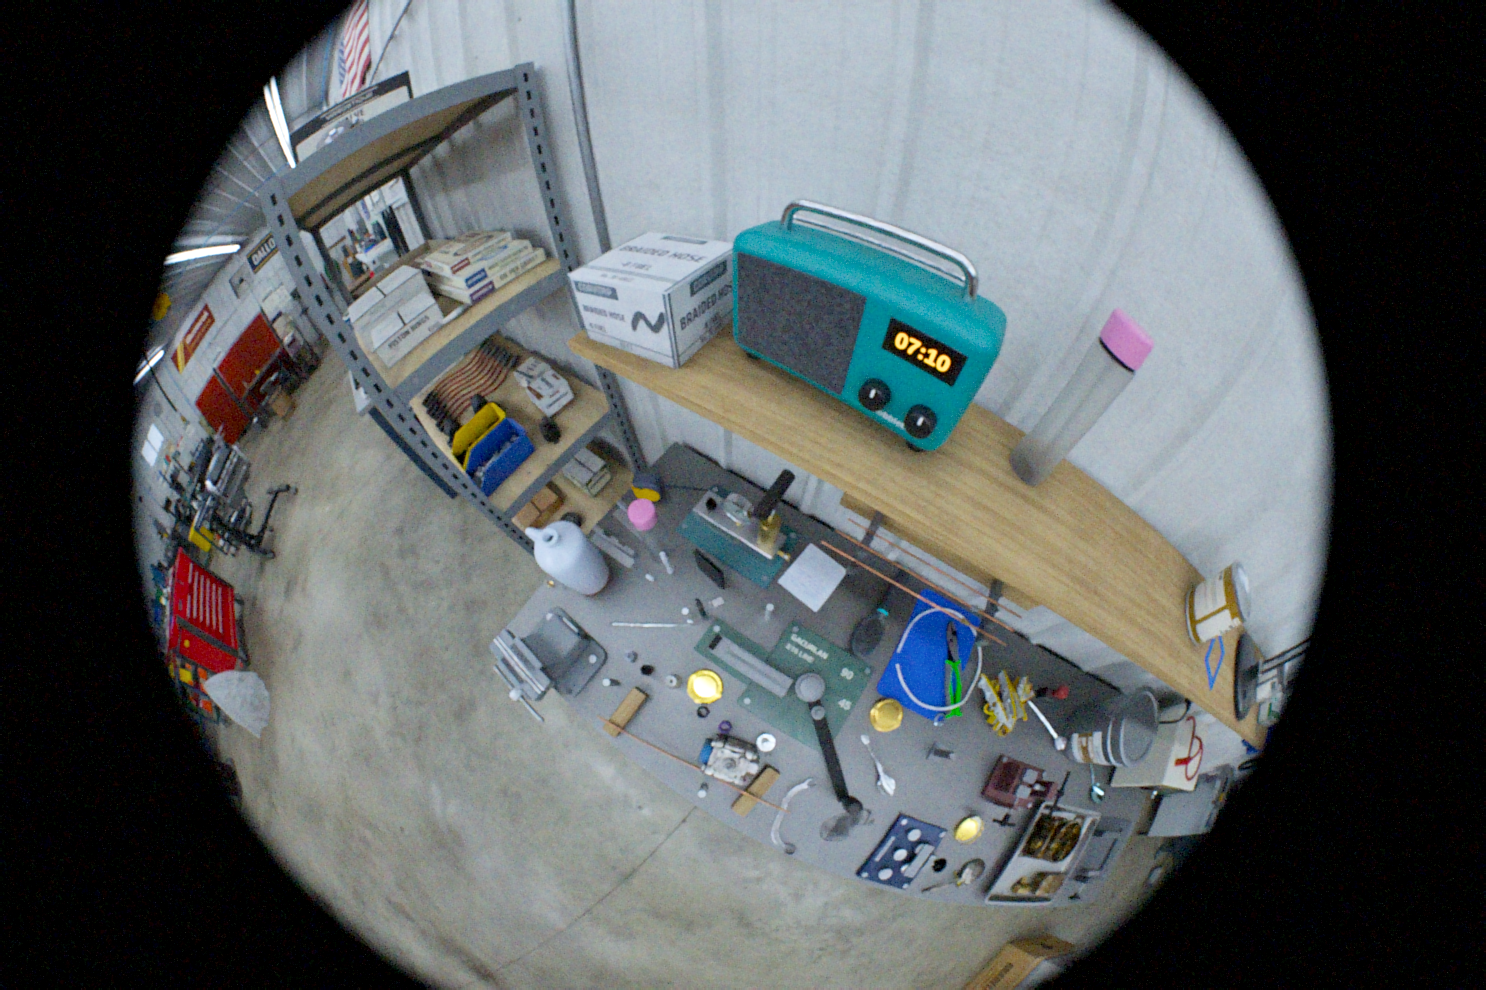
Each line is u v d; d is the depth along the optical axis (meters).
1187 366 0.149
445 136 0.469
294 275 0.176
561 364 1.084
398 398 0.436
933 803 0.430
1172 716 0.239
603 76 0.287
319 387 3.014
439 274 0.577
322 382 3.081
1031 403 0.322
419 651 1.338
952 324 0.214
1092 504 0.286
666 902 0.740
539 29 0.212
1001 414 0.366
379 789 0.767
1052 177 0.158
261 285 2.109
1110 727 0.315
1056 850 0.219
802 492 0.796
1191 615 0.165
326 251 0.582
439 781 0.937
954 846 0.355
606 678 0.566
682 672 0.624
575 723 1.244
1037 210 0.193
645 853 0.901
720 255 0.371
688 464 0.901
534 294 0.587
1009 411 0.350
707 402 0.370
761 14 0.160
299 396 3.016
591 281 0.357
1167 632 0.177
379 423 1.257
